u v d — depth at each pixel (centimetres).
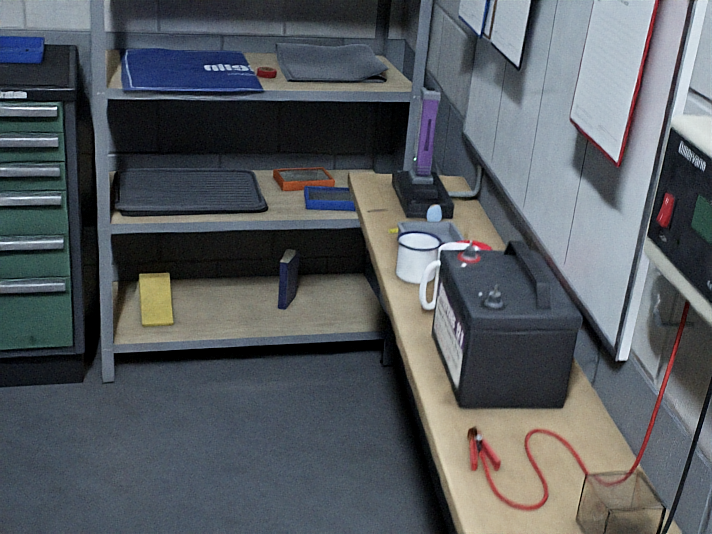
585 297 166.7
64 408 303.3
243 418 306.1
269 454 290.6
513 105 209.2
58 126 272.4
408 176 243.0
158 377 323.2
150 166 337.6
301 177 335.9
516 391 156.7
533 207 194.7
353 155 353.8
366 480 283.2
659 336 142.6
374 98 298.2
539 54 193.0
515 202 206.4
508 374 155.1
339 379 331.0
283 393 320.6
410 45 330.5
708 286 111.2
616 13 145.7
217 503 268.9
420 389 161.5
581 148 169.9
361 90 296.8
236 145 341.7
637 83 137.7
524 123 201.5
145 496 269.2
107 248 298.0
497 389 156.1
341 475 284.3
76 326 301.6
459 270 163.6
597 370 165.2
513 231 212.9
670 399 138.8
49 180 278.3
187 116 333.2
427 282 197.8
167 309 329.7
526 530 132.0
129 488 271.7
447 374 164.8
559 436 151.5
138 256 350.6
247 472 282.1
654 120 141.9
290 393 320.9
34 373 311.1
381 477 285.0
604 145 147.7
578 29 172.4
